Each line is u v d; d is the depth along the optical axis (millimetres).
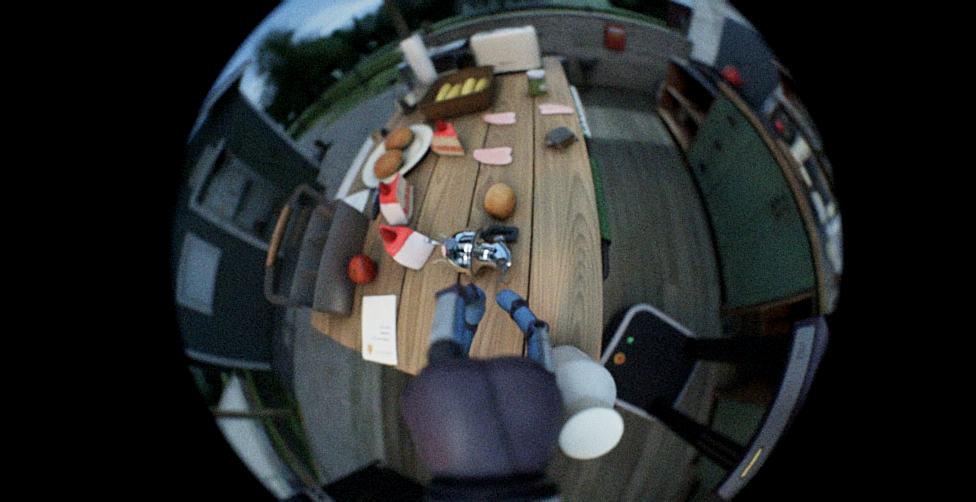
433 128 539
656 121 1467
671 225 1117
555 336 291
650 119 1489
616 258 1133
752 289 537
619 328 792
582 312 295
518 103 508
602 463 683
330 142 2807
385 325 345
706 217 1064
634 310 795
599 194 433
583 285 309
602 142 1458
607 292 1080
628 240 1153
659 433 668
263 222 2754
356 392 1108
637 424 745
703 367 747
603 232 400
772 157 288
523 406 65
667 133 1392
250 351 1041
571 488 636
